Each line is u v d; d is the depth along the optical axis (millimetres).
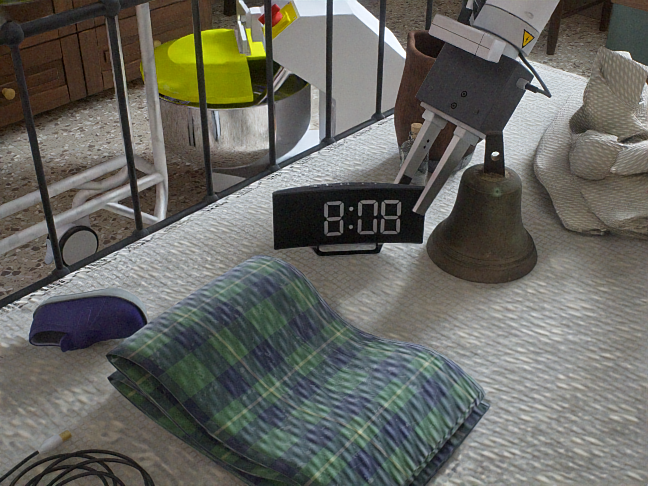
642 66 1168
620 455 806
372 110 1981
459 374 835
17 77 1031
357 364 851
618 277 1028
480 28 990
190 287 1013
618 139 1196
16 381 887
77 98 2491
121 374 835
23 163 2386
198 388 788
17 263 1986
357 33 1868
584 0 3391
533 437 825
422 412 784
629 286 1027
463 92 992
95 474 768
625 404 854
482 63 984
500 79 966
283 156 2253
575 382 879
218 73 1997
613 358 910
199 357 804
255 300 872
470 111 982
